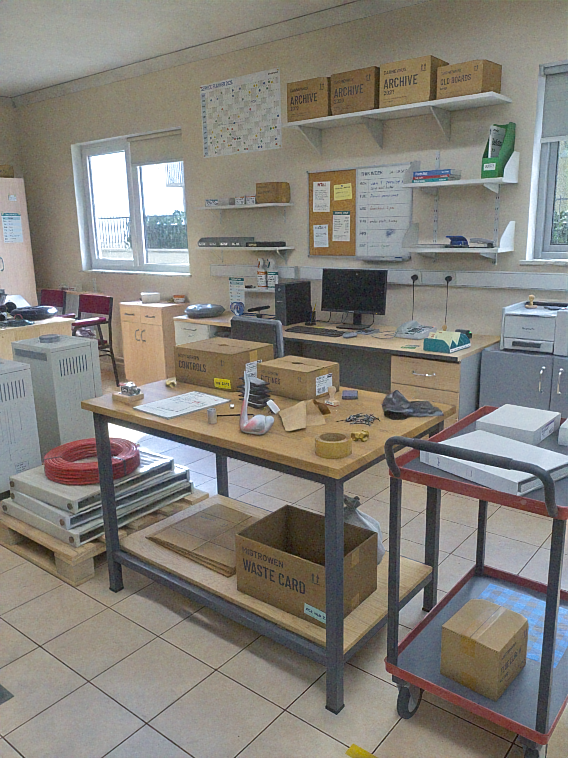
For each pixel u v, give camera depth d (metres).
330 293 4.455
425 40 3.927
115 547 2.593
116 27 4.495
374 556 2.199
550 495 1.390
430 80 3.676
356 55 4.238
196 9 4.165
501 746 1.813
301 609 2.082
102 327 6.671
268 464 1.923
